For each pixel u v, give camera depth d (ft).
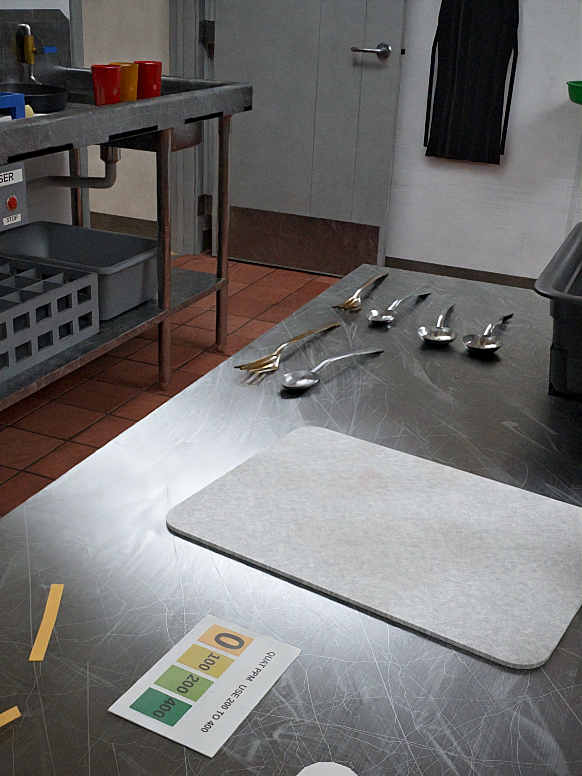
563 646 1.718
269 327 12.188
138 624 1.721
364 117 13.305
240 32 13.590
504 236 13.597
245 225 14.623
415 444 2.453
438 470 2.304
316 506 2.118
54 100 9.046
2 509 7.789
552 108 12.747
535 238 13.434
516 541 2.021
